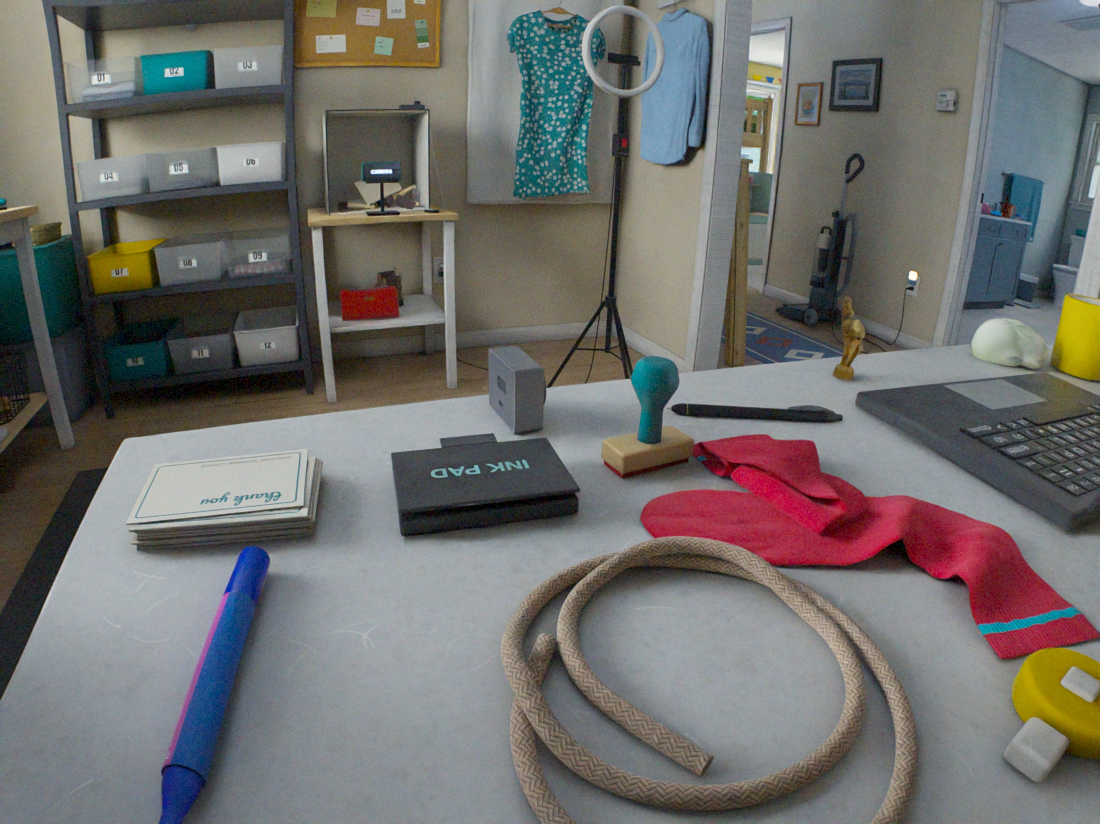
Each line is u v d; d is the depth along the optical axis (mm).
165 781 161
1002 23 2549
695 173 2513
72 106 1703
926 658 244
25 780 162
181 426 2145
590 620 270
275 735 200
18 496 1603
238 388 2513
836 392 552
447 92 2607
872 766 194
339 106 2458
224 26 2131
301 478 343
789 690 231
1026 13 3523
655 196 2830
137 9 1720
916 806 176
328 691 223
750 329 3653
